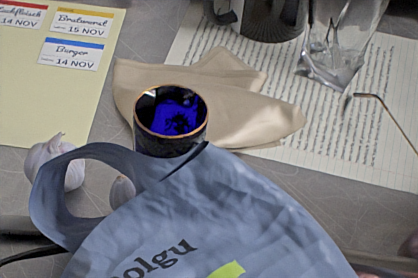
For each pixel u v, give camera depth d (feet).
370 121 2.529
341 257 1.858
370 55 2.719
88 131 2.479
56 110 2.531
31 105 2.543
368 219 2.296
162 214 1.933
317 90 2.610
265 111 2.447
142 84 2.603
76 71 2.641
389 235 2.262
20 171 2.381
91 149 2.027
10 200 2.314
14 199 2.317
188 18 2.818
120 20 2.803
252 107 2.451
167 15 2.830
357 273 1.962
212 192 1.888
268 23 2.670
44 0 2.863
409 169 2.410
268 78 2.640
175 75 2.629
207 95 2.472
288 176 2.388
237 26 2.753
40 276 2.159
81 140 2.456
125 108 2.472
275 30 2.691
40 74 2.630
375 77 2.653
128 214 1.945
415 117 2.544
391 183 2.376
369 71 2.670
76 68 2.644
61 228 2.109
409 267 1.940
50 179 2.140
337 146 2.462
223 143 2.396
